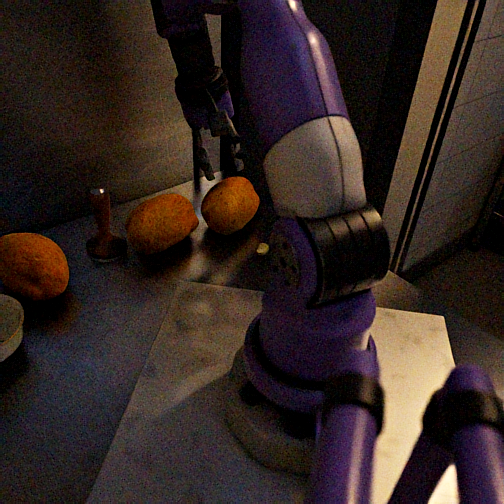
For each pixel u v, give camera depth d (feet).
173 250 2.404
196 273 2.276
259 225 2.617
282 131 1.110
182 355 1.812
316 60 1.105
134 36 2.325
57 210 2.530
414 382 1.769
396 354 1.871
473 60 4.865
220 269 2.308
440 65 4.516
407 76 4.432
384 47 4.835
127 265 2.295
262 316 1.352
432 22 4.095
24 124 2.202
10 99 2.111
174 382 1.714
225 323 1.953
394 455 1.538
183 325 1.932
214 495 1.409
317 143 1.087
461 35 4.478
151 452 1.503
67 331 1.951
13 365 1.805
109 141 2.522
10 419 1.630
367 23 4.879
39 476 1.484
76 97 2.293
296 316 1.232
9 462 1.513
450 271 7.156
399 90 4.547
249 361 1.395
